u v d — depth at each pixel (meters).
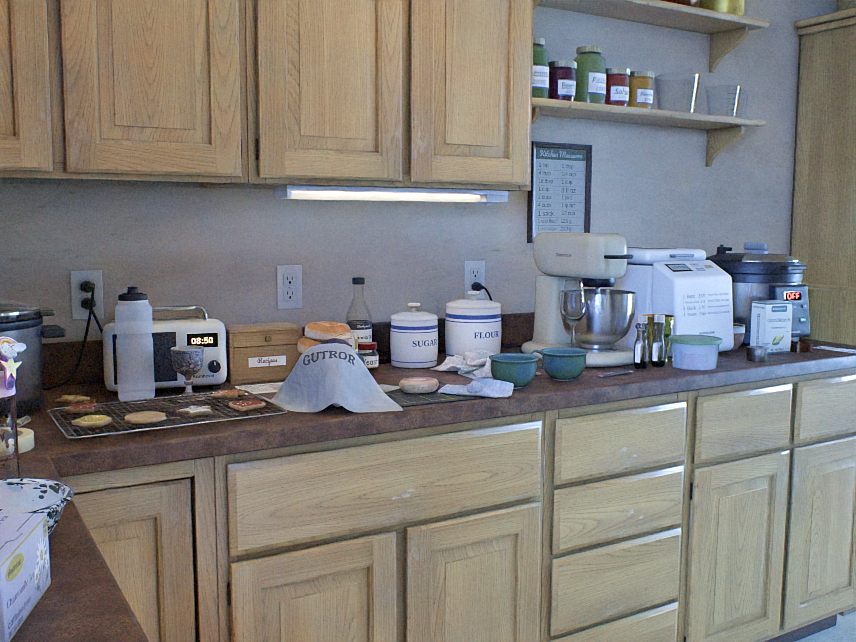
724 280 2.430
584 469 1.983
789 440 2.395
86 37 1.621
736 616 2.323
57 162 1.638
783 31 3.106
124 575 1.492
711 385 2.158
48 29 1.605
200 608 1.566
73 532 1.033
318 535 1.650
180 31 1.710
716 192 3.009
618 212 2.784
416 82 1.991
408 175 2.029
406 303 2.414
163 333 1.847
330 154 1.900
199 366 1.795
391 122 1.969
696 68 2.900
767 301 2.475
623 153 2.770
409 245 2.401
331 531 1.663
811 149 3.122
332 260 2.285
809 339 2.776
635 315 2.453
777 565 2.392
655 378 2.073
